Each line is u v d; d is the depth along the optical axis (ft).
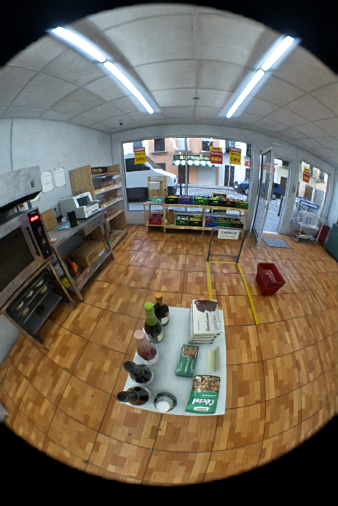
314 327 2.680
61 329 3.684
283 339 2.933
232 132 7.127
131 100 3.911
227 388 2.127
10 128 1.481
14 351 1.973
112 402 1.834
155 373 1.483
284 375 1.787
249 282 5.741
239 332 3.714
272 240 9.165
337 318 2.244
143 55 1.147
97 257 6.704
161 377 1.423
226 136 7.415
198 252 8.223
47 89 1.196
